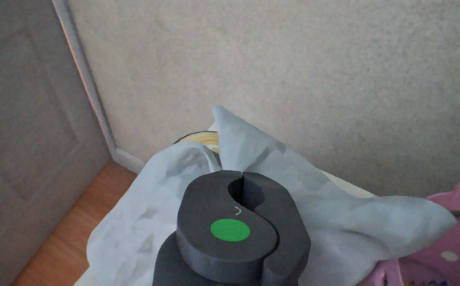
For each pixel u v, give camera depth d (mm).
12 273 1100
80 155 1269
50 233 1236
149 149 1250
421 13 464
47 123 1046
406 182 689
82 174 1322
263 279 118
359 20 516
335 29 546
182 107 940
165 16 732
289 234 139
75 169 1265
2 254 1027
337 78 607
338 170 774
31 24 870
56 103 1066
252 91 747
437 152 601
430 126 574
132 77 972
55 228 1264
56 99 1063
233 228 139
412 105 565
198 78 816
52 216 1216
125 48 893
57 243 1225
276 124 780
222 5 632
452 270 330
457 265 324
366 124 643
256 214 153
